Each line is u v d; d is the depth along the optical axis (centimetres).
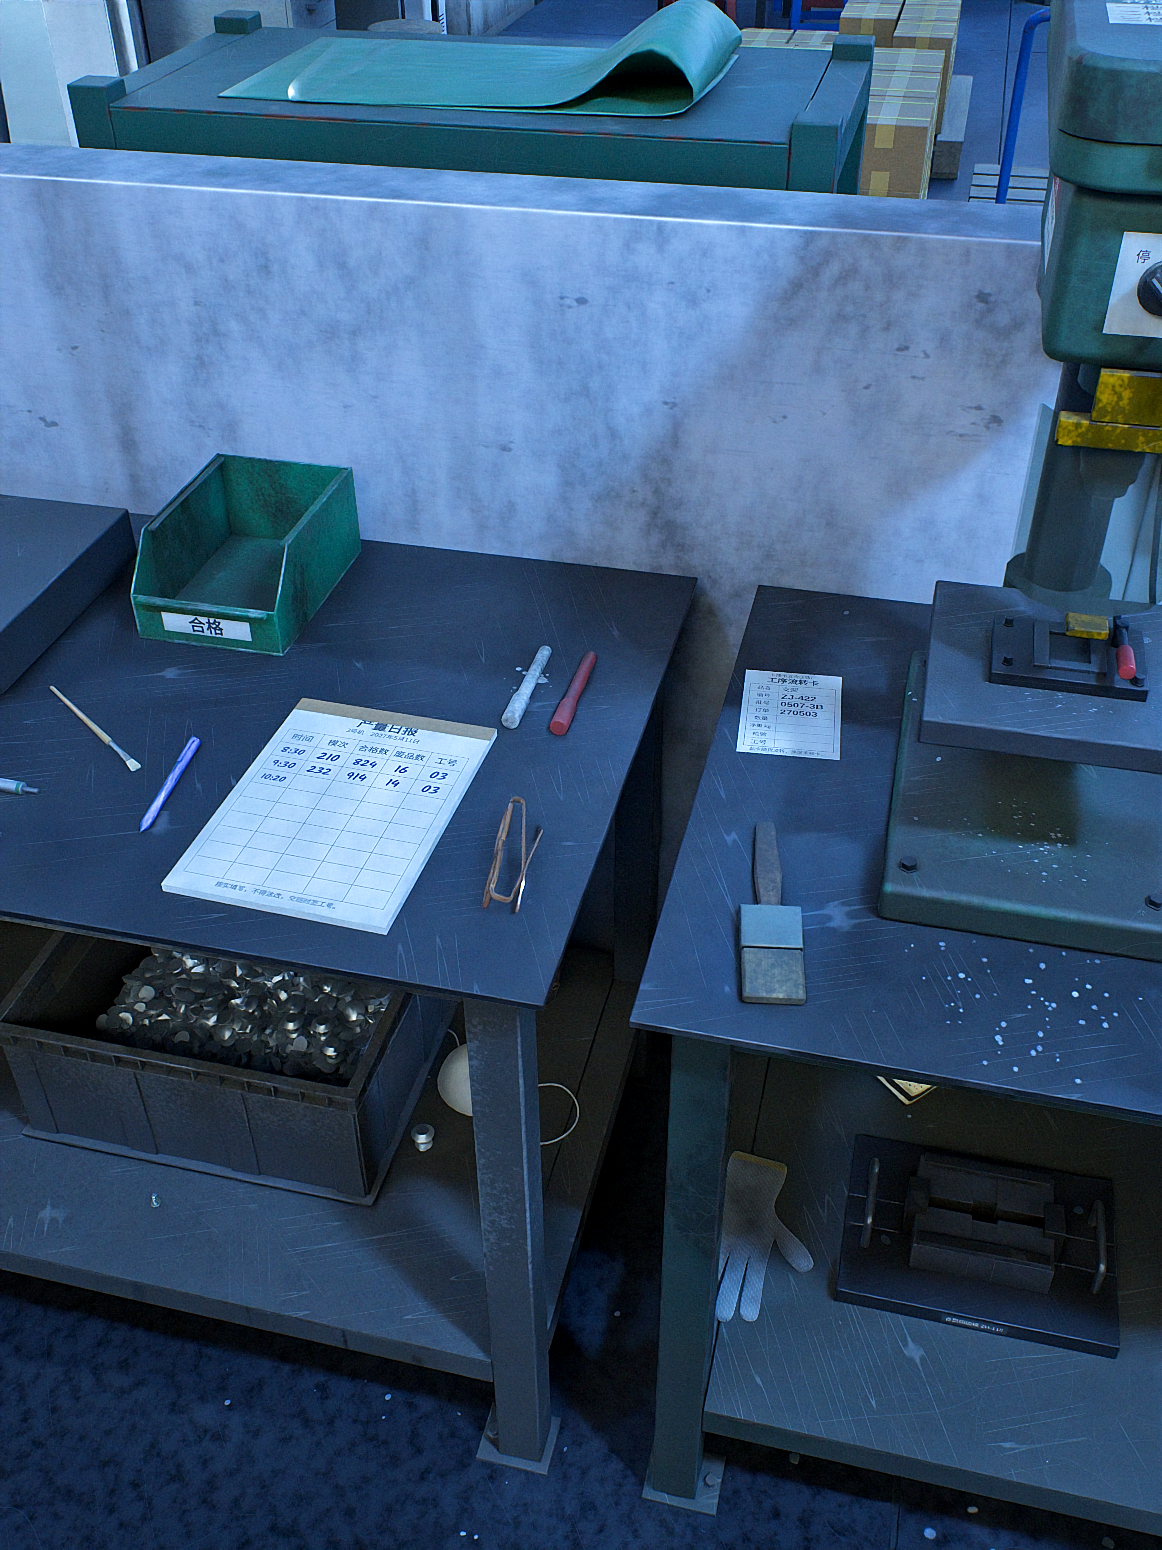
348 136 167.8
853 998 118.1
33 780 142.0
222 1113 170.5
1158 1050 113.5
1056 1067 112.2
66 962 207.3
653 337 157.6
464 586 170.4
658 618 164.3
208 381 174.1
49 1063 173.5
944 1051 113.6
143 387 176.8
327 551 166.7
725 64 184.4
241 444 178.2
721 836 134.3
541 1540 163.1
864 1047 114.0
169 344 172.4
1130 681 115.8
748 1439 155.2
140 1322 184.9
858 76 179.7
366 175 162.4
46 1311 186.2
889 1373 156.9
